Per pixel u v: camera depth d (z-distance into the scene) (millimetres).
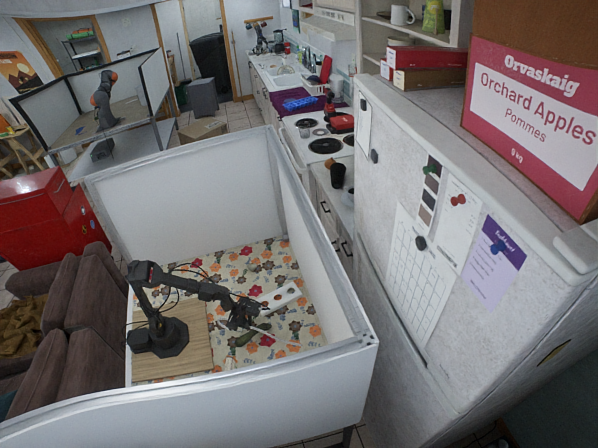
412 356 789
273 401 665
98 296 1802
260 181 1530
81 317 1548
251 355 1267
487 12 391
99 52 6330
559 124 346
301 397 691
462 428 940
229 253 1701
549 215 374
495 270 424
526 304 374
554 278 319
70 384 1245
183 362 1226
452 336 580
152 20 4084
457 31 849
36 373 1219
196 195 1470
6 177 4461
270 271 1597
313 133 2337
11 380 1502
